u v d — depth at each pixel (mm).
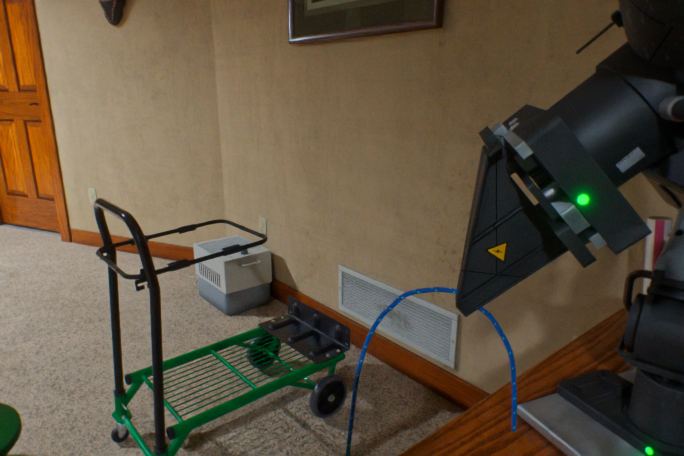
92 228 3299
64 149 3212
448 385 1675
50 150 3242
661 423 422
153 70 2761
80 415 1616
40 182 3552
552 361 599
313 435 1524
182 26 2610
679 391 408
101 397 1710
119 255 3151
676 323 386
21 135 3504
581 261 235
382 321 1896
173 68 2702
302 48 1990
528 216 278
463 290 299
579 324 1290
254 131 2399
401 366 1846
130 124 2930
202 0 2522
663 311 395
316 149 2038
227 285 2268
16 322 2254
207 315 2324
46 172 3498
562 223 236
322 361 1569
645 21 197
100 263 3008
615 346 634
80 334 2145
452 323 1614
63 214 3354
